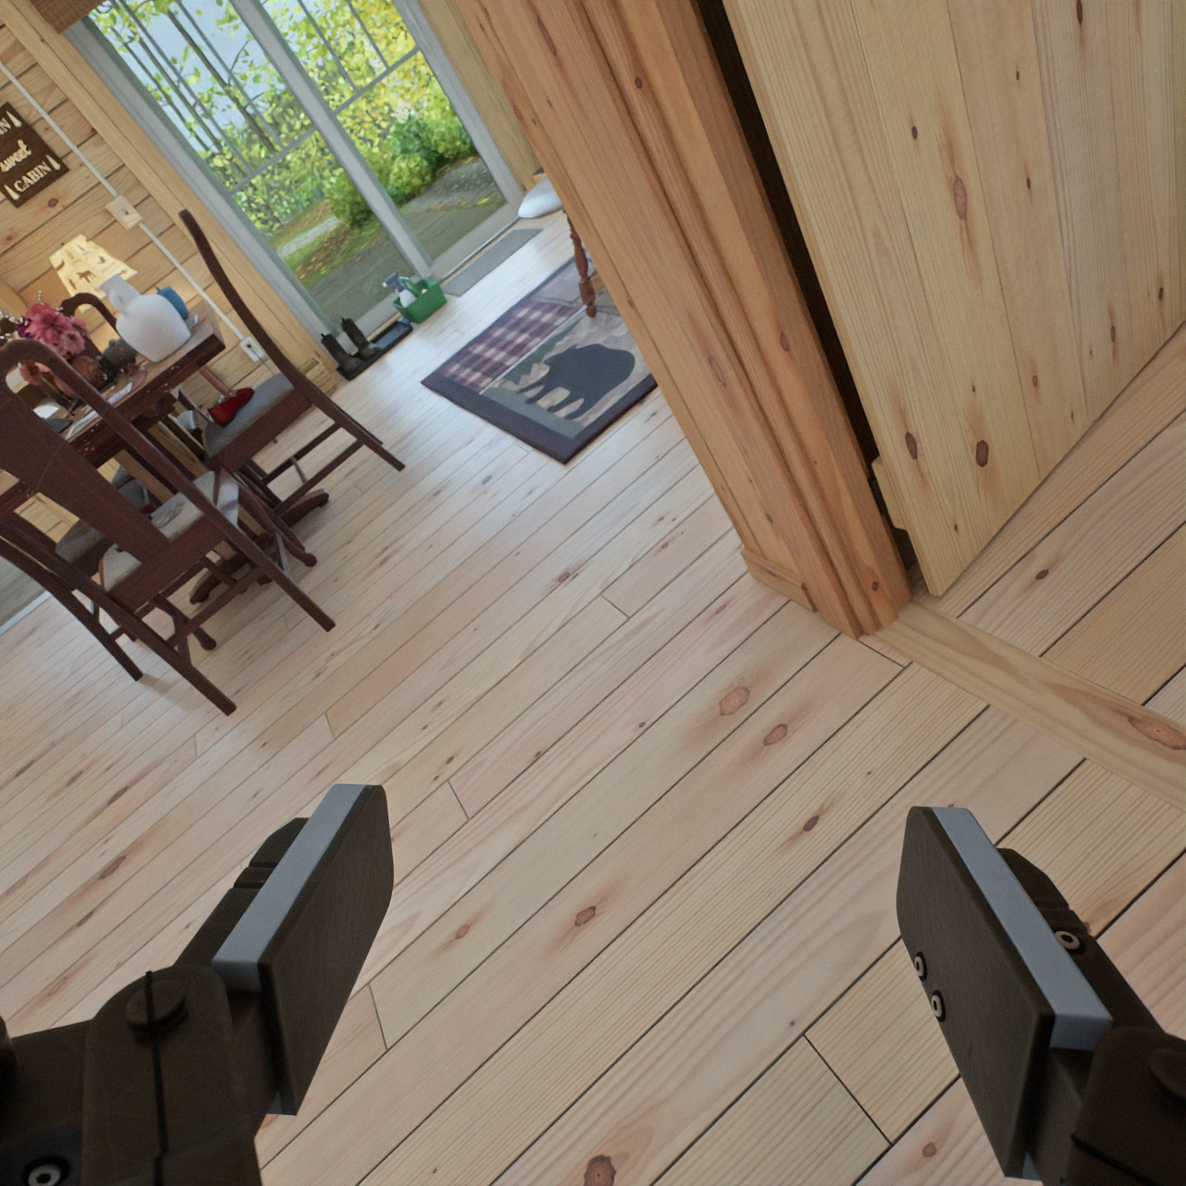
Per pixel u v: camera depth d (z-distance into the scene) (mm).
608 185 933
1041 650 1104
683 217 853
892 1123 834
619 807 1300
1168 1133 64
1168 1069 68
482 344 3363
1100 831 916
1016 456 1229
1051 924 92
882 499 1151
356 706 1937
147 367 2448
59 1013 1717
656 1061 998
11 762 2899
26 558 2525
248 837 1796
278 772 1917
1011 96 978
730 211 862
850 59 833
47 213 3694
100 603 2061
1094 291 1202
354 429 2750
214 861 1802
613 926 1157
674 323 1046
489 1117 1062
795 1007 956
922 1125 820
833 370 1266
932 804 1036
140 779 2275
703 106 815
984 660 1138
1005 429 1191
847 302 938
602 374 2498
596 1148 967
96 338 3955
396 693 1883
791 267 951
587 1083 1024
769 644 1372
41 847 2303
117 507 2013
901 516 1154
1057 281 1145
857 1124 849
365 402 3732
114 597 2091
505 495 2298
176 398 2388
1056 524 1233
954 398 1103
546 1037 1096
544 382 2707
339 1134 1164
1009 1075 82
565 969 1151
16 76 3483
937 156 943
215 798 1987
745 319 937
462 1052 1148
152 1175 57
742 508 1326
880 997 917
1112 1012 81
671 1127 939
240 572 3026
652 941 1109
